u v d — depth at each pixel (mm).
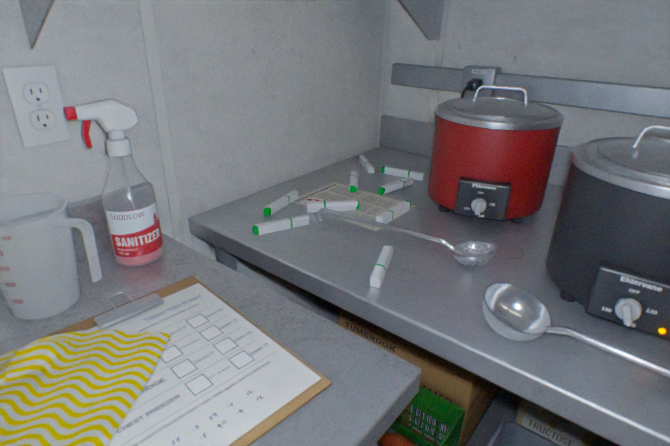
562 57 1059
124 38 736
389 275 735
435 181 969
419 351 1108
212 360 543
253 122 1007
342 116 1259
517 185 873
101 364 532
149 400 486
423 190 1092
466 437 1165
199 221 913
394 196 1054
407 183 1102
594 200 596
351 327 1241
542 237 870
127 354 548
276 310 645
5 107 635
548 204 1023
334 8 1108
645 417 481
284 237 854
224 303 649
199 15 829
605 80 1019
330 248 817
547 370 543
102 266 747
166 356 548
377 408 487
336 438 452
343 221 923
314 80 1126
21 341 576
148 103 800
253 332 592
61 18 658
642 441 474
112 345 563
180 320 612
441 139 925
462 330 610
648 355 570
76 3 667
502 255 802
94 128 739
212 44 868
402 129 1370
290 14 1002
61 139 700
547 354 569
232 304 656
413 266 763
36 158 685
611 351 522
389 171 1190
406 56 1311
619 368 548
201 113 893
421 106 1333
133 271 735
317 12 1066
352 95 1267
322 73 1142
